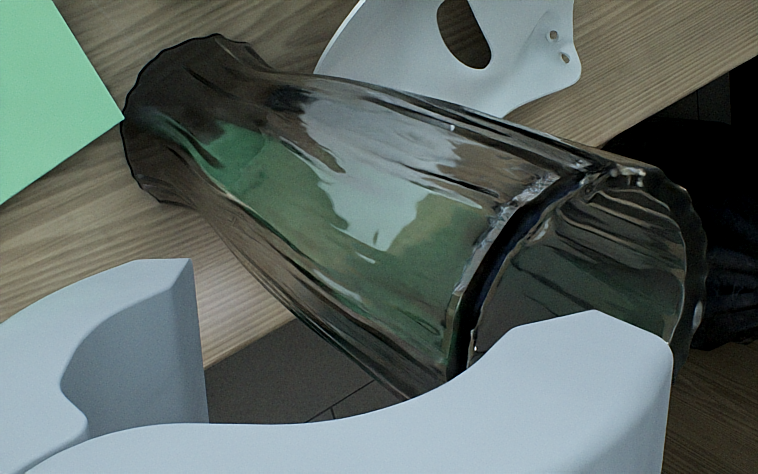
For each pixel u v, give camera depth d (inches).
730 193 64.11
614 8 19.88
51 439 5.63
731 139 68.24
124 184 15.31
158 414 7.82
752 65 78.61
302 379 66.32
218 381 62.64
